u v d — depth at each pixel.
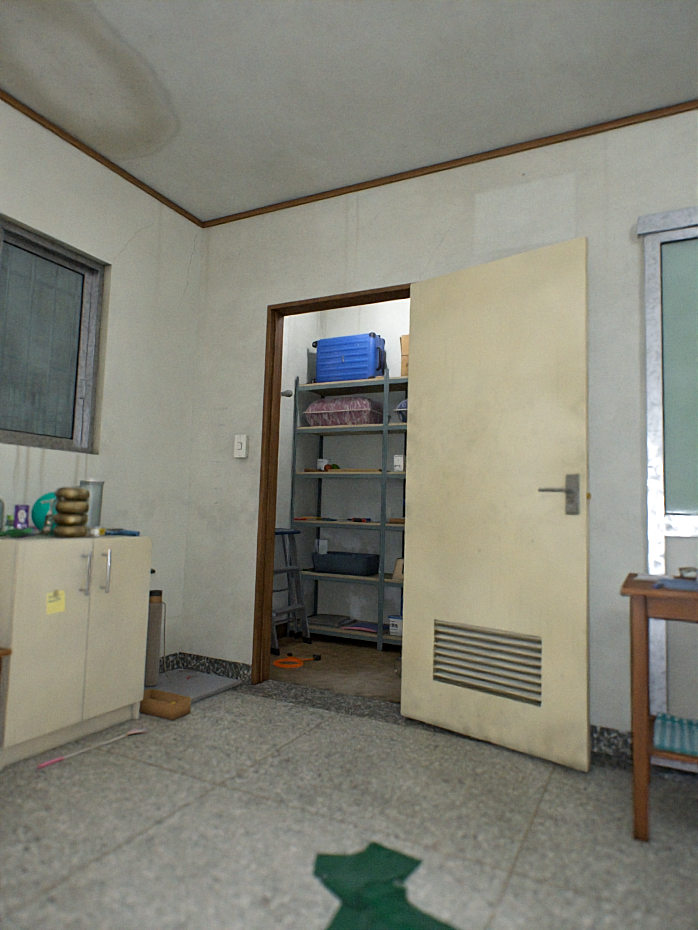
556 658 2.236
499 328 2.510
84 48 2.219
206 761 2.159
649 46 2.129
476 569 2.485
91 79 2.381
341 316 4.785
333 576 4.159
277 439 3.313
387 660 3.703
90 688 2.326
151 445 3.184
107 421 2.931
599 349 2.487
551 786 2.042
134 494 3.077
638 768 1.725
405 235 2.945
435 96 2.418
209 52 2.220
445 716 2.522
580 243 2.311
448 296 2.692
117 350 2.990
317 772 2.096
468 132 2.640
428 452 2.692
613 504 2.410
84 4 2.023
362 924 1.320
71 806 1.810
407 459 2.765
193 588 3.349
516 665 2.524
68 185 2.751
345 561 4.187
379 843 1.636
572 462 2.259
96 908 1.358
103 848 1.595
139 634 2.548
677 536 2.266
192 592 3.350
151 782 1.982
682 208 2.393
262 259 3.337
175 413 3.346
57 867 1.506
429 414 2.705
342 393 4.640
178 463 3.363
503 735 2.347
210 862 1.547
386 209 3.007
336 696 2.956
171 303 3.329
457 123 2.581
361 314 4.703
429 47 2.164
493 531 2.449
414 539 2.701
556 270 2.366
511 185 2.723
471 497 2.529
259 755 2.225
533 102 2.436
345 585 4.553
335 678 3.272
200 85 2.396
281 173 3.007
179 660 3.346
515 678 2.348
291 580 4.186
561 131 2.614
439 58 2.215
